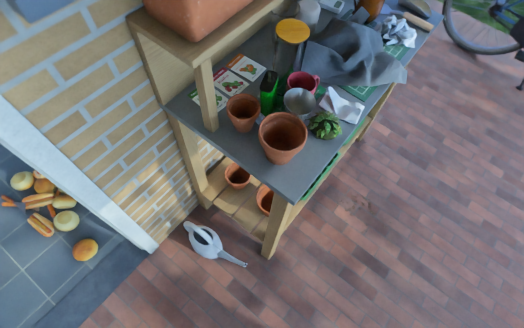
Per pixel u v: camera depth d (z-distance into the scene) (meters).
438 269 1.562
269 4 0.691
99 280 1.421
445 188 1.786
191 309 1.396
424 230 1.655
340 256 1.557
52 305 1.363
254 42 1.017
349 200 1.706
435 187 1.785
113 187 0.951
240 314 1.401
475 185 1.810
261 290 1.455
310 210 1.662
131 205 1.098
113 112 0.771
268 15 1.036
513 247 1.647
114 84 0.722
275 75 0.782
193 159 1.146
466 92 2.161
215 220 1.598
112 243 1.506
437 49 2.352
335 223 1.637
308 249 1.562
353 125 0.886
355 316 1.431
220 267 1.490
